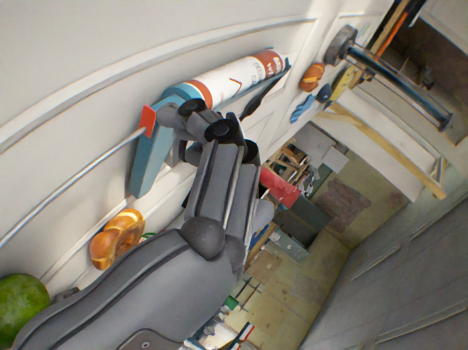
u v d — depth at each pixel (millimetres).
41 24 120
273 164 5280
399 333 3645
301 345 7391
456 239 3708
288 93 731
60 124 210
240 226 107
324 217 8736
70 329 76
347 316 6013
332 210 8635
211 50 314
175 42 249
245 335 2303
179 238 85
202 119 105
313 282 8385
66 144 235
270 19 349
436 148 2828
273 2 317
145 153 323
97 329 78
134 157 359
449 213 4363
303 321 7790
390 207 7300
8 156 180
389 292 4916
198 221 88
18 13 98
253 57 364
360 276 6923
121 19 174
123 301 80
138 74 248
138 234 458
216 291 98
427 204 5569
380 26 4177
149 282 81
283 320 7660
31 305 240
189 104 111
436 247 4206
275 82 556
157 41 230
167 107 115
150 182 388
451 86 4170
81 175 240
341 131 3001
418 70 3911
